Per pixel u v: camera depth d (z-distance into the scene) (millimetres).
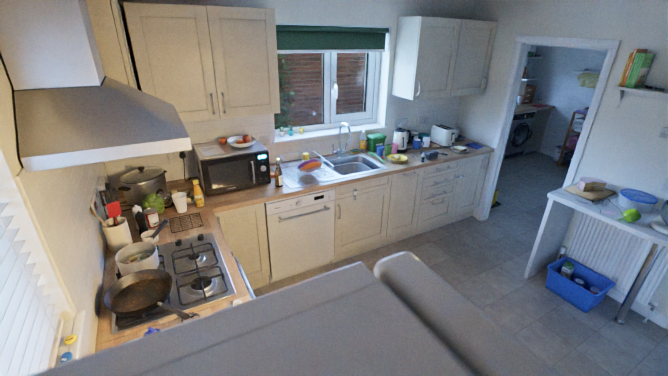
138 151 1135
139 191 2247
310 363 241
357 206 3030
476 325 281
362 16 2955
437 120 3907
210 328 266
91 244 1581
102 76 1262
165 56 2067
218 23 2135
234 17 2167
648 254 2380
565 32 2829
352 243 3172
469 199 3867
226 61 2253
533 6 3015
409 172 3184
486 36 3351
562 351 2392
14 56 1012
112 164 2425
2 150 899
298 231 2778
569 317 2684
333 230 2968
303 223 2771
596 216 2424
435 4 3284
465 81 3448
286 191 2570
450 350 272
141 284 1543
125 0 2109
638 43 2416
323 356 246
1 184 920
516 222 4015
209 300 1532
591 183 2706
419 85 3104
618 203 2569
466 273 3148
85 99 1112
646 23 2353
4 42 989
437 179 3442
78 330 1113
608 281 2778
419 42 2966
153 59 2042
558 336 2512
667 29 2262
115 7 1424
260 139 2910
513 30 3224
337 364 241
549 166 5737
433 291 317
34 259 1031
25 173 1001
